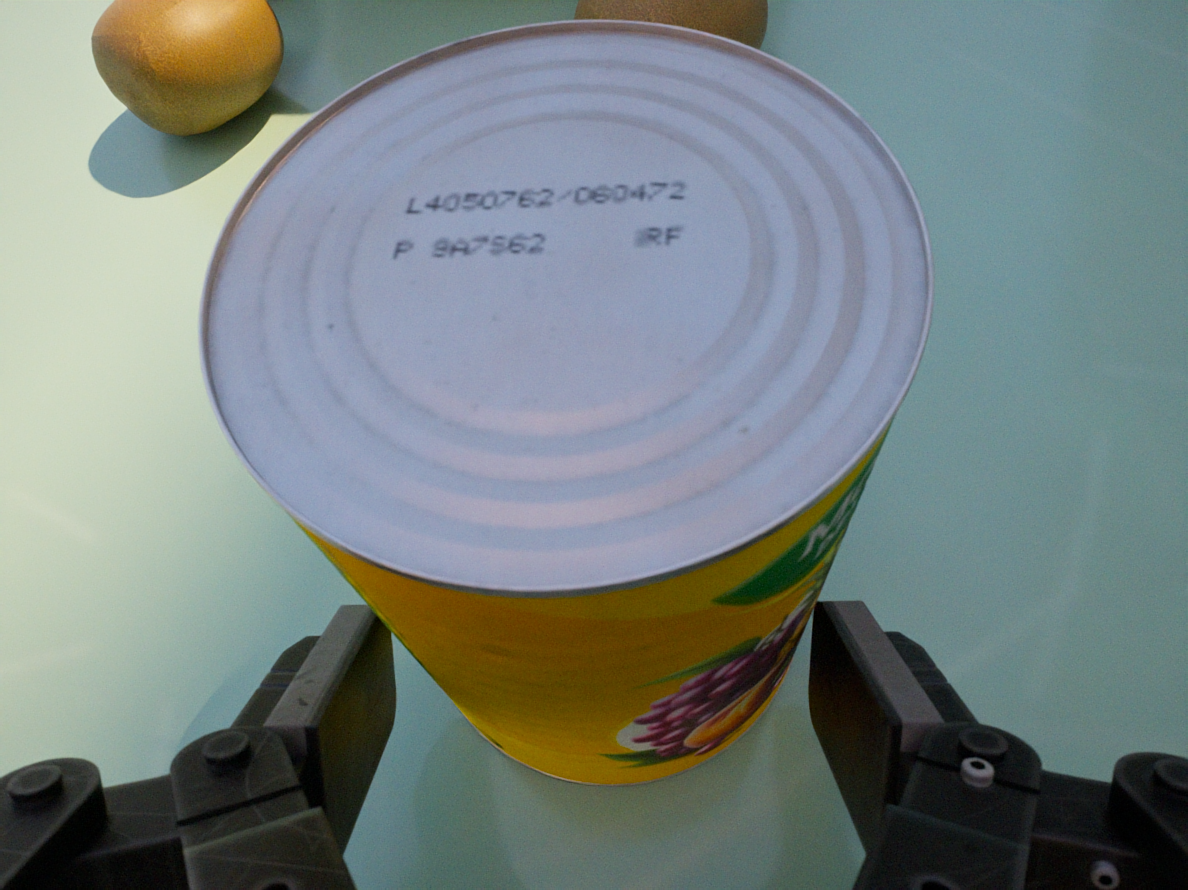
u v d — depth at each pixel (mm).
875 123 239
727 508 76
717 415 81
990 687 164
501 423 82
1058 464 185
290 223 98
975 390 195
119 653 182
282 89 269
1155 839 85
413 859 157
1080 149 229
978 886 70
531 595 73
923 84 246
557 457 79
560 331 86
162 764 170
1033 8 258
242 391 86
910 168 230
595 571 74
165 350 221
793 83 102
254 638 181
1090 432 188
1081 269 209
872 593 174
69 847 88
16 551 196
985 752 93
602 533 76
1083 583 172
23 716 177
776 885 150
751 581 84
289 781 93
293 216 98
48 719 176
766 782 159
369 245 94
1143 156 226
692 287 88
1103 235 214
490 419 82
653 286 88
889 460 189
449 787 163
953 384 197
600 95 103
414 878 156
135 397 215
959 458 187
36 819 87
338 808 113
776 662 129
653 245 91
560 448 80
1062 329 201
